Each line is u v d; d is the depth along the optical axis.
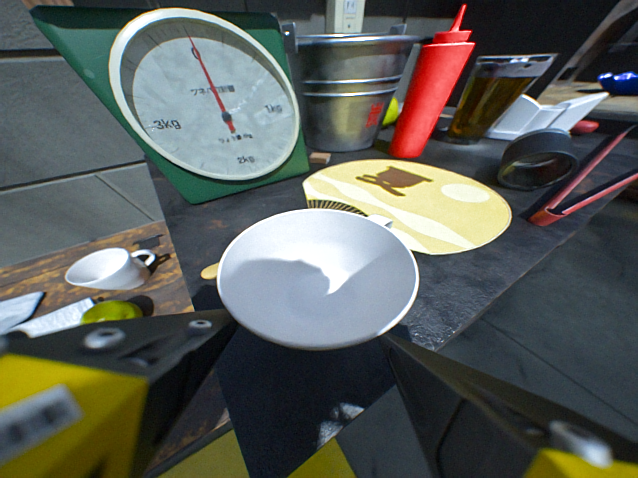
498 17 0.397
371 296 0.118
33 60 0.266
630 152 0.313
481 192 0.240
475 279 0.152
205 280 0.162
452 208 0.218
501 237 0.185
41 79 0.279
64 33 0.132
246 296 0.097
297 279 0.152
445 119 0.407
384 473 0.520
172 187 0.285
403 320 0.131
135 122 0.166
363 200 0.236
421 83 0.243
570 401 0.610
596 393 0.622
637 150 0.317
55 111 0.306
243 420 0.098
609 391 0.624
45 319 0.300
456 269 0.160
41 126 0.311
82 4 0.252
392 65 0.254
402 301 0.074
